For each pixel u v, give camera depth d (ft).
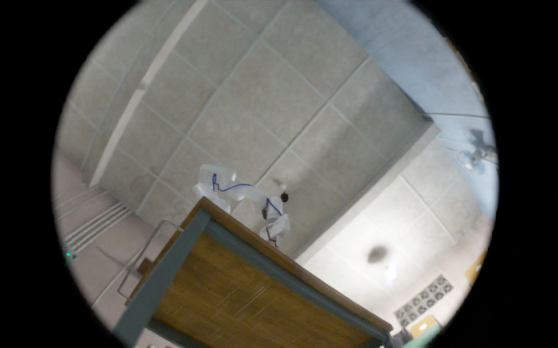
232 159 9.411
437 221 10.514
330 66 8.147
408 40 5.532
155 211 10.282
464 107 5.814
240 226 1.856
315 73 8.244
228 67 8.165
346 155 9.350
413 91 7.694
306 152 9.307
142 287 0.883
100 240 7.754
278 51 7.973
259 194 3.113
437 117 7.750
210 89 8.440
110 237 8.240
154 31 7.600
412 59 6.158
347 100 8.581
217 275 2.020
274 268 1.858
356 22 6.712
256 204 3.093
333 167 9.533
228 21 7.574
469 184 9.699
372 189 9.153
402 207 10.211
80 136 8.977
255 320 2.242
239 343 2.401
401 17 4.886
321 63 8.114
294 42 7.856
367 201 9.343
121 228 9.029
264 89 8.454
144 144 9.168
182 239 1.322
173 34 7.209
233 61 8.090
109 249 7.792
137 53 7.851
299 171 9.595
